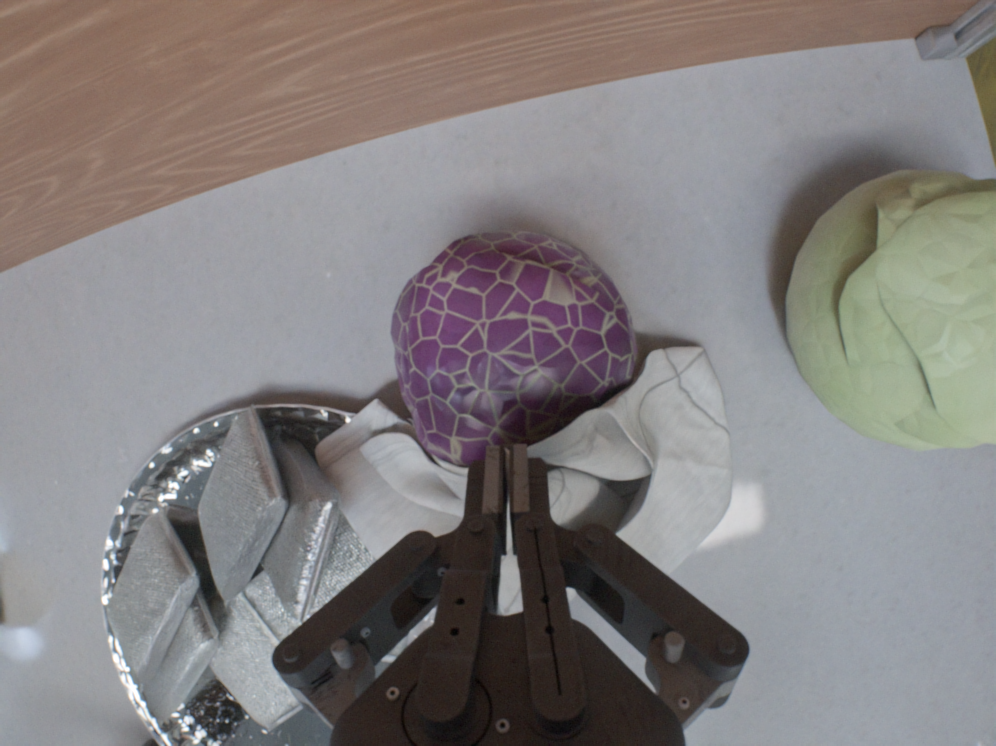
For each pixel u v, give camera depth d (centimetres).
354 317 36.9
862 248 23.2
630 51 30.1
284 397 37.9
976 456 31.5
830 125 31.9
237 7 19.8
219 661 37.4
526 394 23.9
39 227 35.2
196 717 40.6
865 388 24.3
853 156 31.8
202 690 40.3
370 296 36.6
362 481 33.5
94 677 42.2
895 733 32.9
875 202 23.6
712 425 32.7
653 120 33.6
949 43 28.7
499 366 23.6
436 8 23.1
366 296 36.7
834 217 25.7
